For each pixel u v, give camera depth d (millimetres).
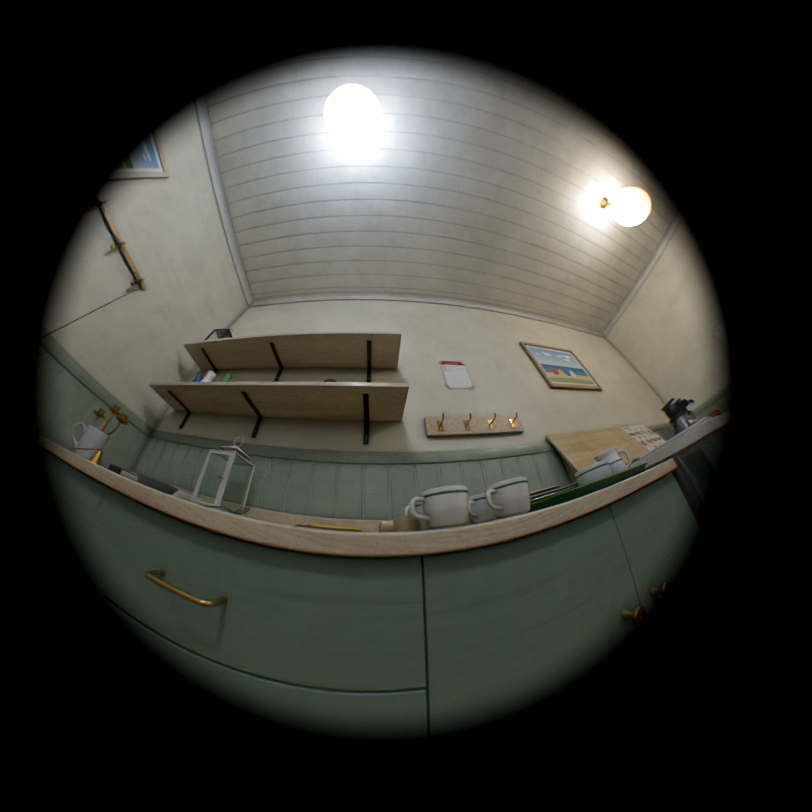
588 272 1236
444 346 1226
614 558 143
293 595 148
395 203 1066
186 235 731
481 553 184
